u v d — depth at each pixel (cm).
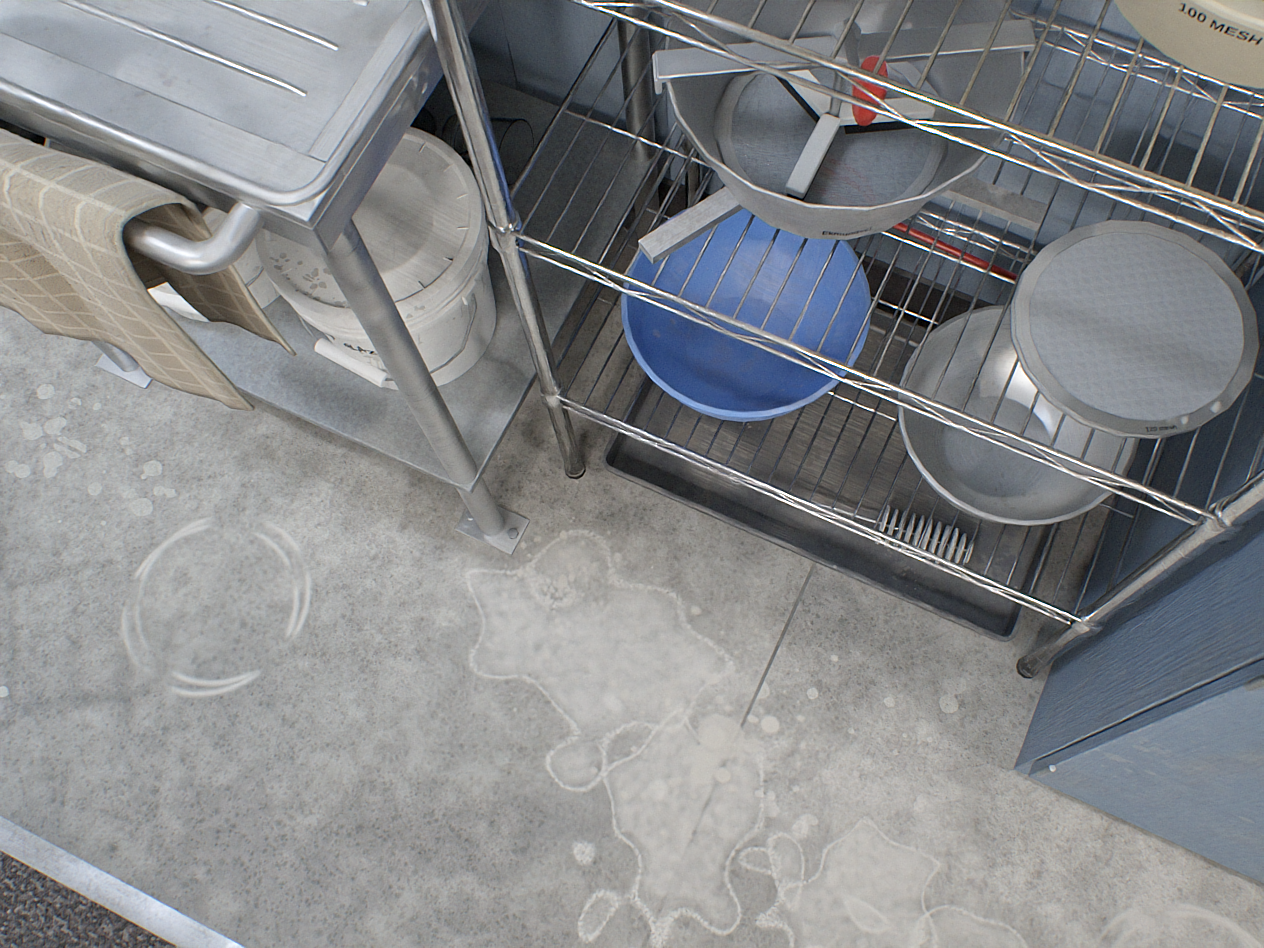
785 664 165.8
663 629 167.9
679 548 171.7
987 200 110.4
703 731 163.0
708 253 148.5
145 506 176.0
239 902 157.2
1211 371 104.7
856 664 165.5
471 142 99.2
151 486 177.1
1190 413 103.5
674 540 172.2
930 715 162.9
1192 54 69.1
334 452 178.1
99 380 183.1
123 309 99.5
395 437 154.1
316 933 155.7
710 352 148.8
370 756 163.1
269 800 161.5
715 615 168.3
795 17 114.0
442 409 132.1
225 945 155.3
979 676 164.5
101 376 183.3
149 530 174.8
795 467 175.1
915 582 168.9
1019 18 123.3
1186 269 108.1
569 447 164.5
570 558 171.7
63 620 170.6
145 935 156.2
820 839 158.0
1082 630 137.6
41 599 171.7
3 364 184.4
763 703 164.1
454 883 157.3
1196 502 126.1
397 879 157.7
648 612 168.7
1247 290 108.0
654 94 163.3
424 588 170.8
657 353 144.8
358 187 92.2
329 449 178.3
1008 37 101.6
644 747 162.5
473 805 160.6
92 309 103.0
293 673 167.2
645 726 163.5
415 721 164.5
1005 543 170.5
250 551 173.3
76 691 167.1
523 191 165.9
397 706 165.3
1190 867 155.6
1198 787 120.7
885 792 159.7
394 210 136.8
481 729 163.9
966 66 109.2
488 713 164.6
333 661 167.6
